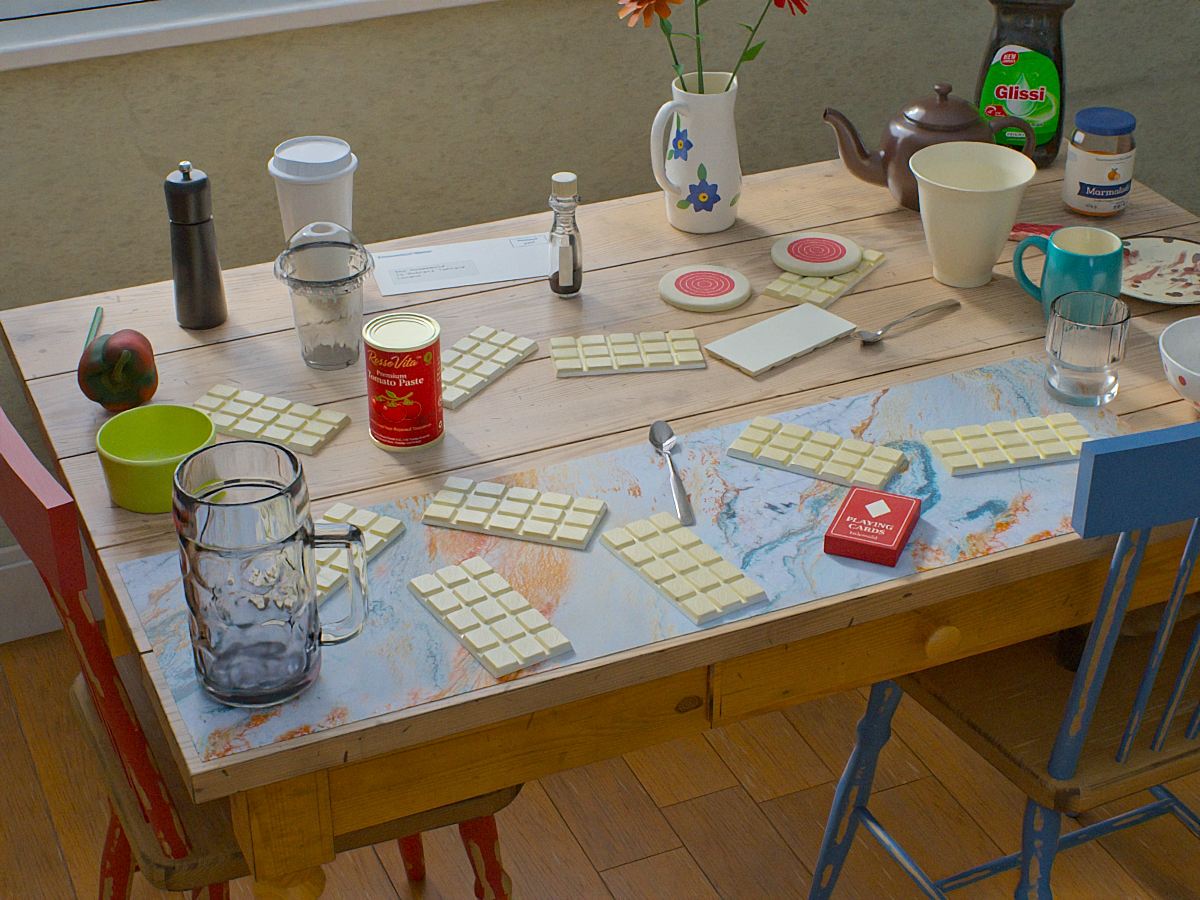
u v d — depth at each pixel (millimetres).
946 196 2203
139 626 1733
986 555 1823
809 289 2258
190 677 1671
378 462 1961
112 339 2021
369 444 1990
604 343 2152
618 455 1969
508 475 1938
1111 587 1849
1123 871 2568
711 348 2140
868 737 2348
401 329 1958
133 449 1944
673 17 2967
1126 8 3293
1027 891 2113
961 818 2653
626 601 1761
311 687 1659
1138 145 3439
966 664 2186
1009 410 2042
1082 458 1746
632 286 2283
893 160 2415
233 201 2823
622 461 1960
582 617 1741
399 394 1944
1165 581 2009
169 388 2086
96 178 2728
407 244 2378
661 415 2037
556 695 1679
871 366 2123
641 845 2610
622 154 3040
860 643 1858
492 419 2031
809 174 2550
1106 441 1744
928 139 2386
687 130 2344
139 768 1855
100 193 2740
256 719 1624
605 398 2067
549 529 1843
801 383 2092
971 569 1808
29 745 2784
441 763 1740
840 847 2447
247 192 2826
